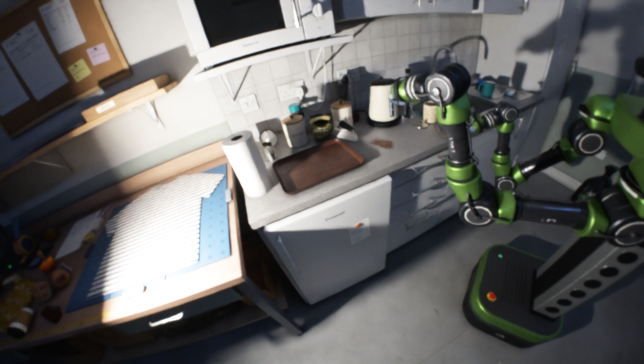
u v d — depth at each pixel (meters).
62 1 0.471
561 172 1.506
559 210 0.372
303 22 0.603
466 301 0.975
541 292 0.715
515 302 0.783
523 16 1.000
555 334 0.611
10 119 0.549
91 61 0.638
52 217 0.835
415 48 1.220
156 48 0.746
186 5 0.457
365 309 1.165
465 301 0.990
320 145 0.971
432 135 0.911
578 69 1.110
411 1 0.745
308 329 1.121
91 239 0.736
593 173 1.229
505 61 1.264
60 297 0.496
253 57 0.612
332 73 1.125
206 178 0.952
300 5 0.570
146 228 0.733
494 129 1.059
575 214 0.349
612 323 0.642
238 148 0.648
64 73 0.604
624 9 0.663
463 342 0.891
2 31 0.392
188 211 0.778
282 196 0.757
